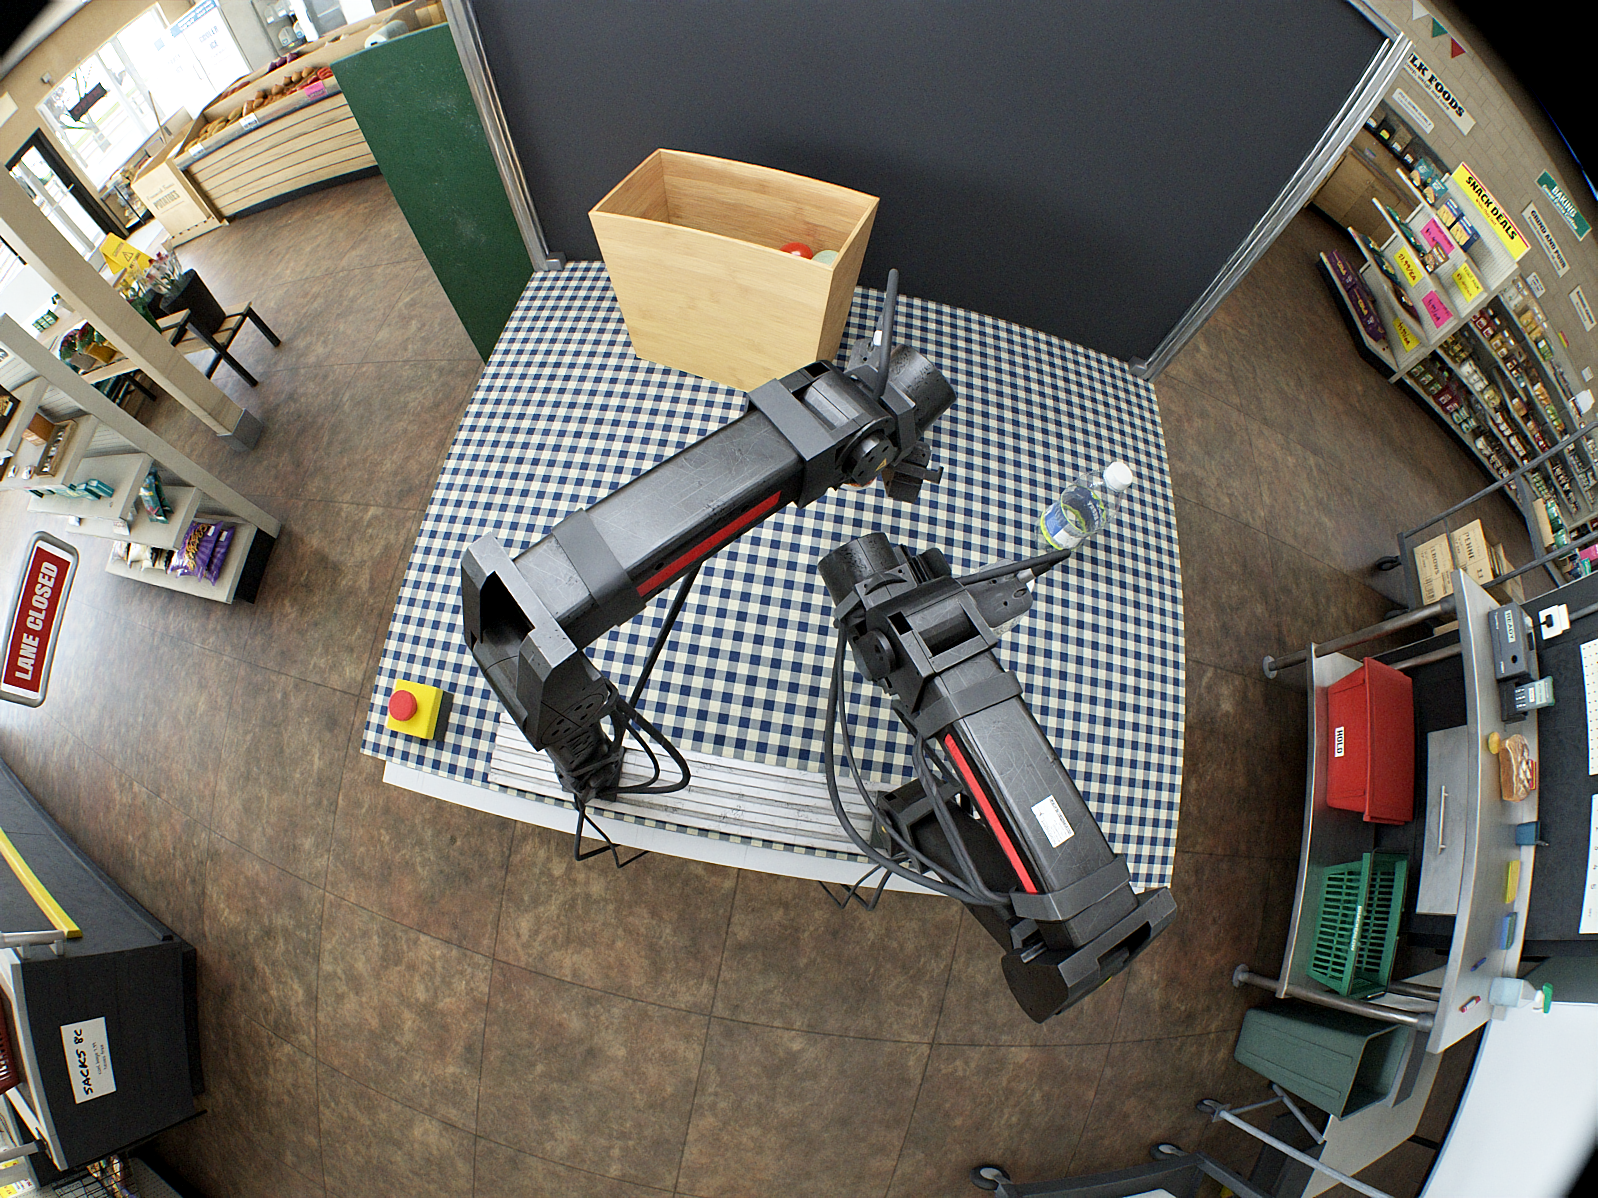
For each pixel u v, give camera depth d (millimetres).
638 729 748
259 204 2087
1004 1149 1270
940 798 371
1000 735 332
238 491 1680
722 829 694
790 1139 1291
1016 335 896
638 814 696
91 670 1521
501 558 281
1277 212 432
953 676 352
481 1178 1227
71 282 597
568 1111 1296
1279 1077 1040
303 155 1775
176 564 1347
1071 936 278
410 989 1355
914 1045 1352
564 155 679
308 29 1948
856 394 345
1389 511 1767
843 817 453
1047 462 839
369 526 1639
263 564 1596
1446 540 1237
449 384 1752
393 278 1892
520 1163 1249
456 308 1124
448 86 545
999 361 880
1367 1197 976
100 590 1600
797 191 607
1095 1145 1257
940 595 373
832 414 342
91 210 1762
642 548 298
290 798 1456
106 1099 680
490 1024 1345
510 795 730
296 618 1574
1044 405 864
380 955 1371
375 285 1888
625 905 1427
